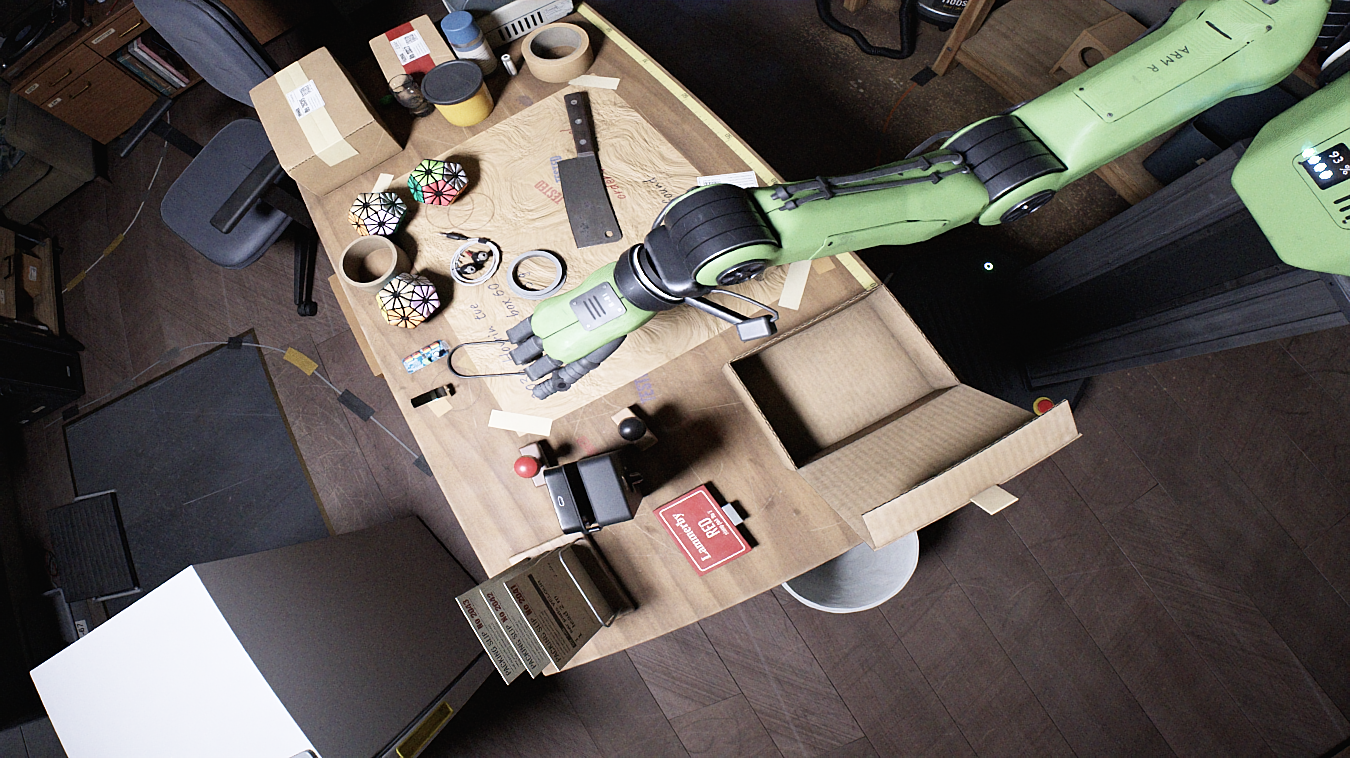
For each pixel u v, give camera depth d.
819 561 0.502
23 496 1.911
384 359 0.779
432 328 0.777
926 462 0.406
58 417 2.026
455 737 1.137
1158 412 0.938
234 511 1.624
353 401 1.672
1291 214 0.282
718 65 1.789
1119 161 1.065
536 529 0.617
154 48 2.285
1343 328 0.804
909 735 0.838
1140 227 0.598
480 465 0.673
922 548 1.030
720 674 1.046
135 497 1.753
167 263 2.180
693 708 1.024
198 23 1.105
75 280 2.333
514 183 0.837
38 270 2.281
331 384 1.721
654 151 0.788
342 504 1.536
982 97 1.436
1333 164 0.243
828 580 0.957
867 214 0.387
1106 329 0.691
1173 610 0.745
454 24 0.830
